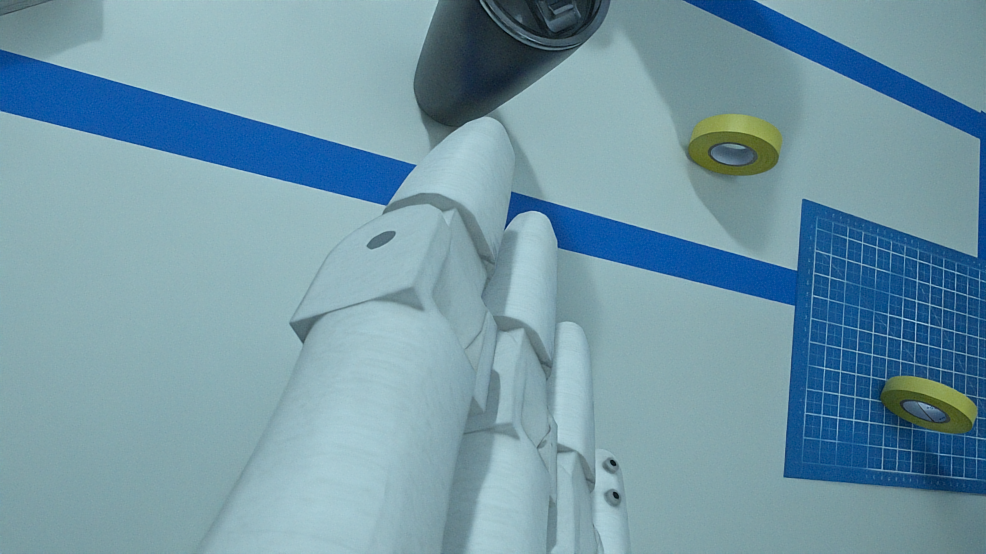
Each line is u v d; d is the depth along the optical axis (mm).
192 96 386
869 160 660
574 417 80
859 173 651
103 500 348
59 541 338
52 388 342
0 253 338
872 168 661
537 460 56
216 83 393
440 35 346
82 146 359
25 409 337
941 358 675
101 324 355
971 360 698
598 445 487
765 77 604
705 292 547
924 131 706
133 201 367
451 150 66
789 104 615
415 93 443
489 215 61
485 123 76
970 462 680
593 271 500
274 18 412
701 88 568
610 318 502
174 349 369
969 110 748
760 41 606
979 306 714
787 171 605
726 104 579
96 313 354
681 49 562
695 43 570
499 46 307
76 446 345
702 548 520
